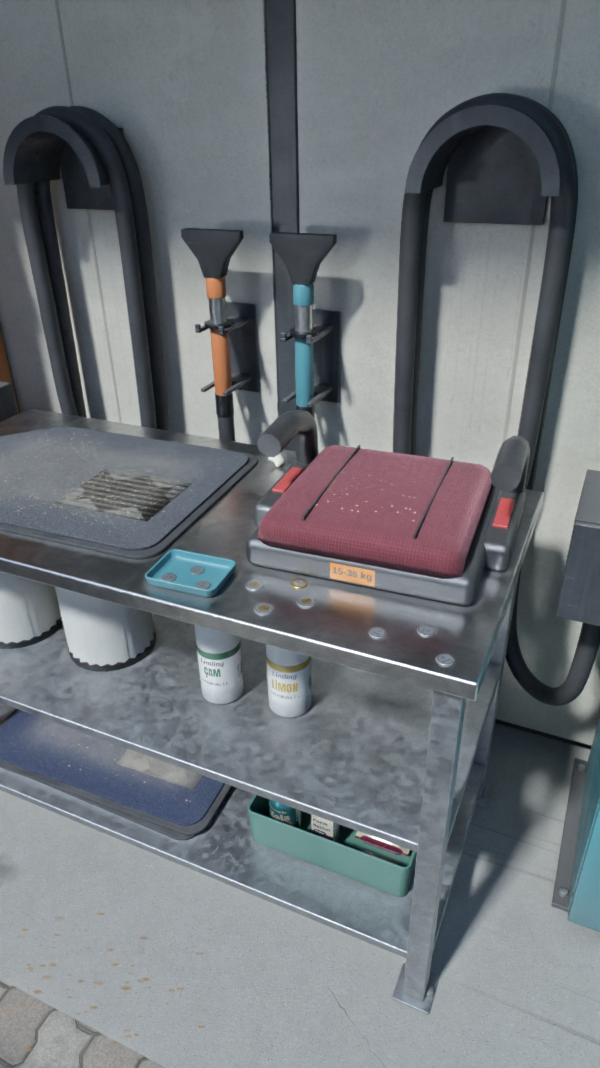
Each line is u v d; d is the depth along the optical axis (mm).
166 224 1592
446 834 1115
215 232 1443
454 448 1565
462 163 1291
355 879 1416
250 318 1608
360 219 1418
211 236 1450
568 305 1338
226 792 1591
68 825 1689
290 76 1347
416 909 1210
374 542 1046
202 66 1403
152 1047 1284
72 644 1518
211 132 1456
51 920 1490
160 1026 1313
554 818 1681
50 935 1463
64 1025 1317
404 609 1046
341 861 1404
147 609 1098
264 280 1560
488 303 1394
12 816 1714
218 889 1543
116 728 1376
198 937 1454
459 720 975
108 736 1363
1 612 1545
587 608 1218
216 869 1450
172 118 1475
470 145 1273
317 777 1266
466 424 1528
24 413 1770
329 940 1443
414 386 1481
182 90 1440
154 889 1546
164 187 1553
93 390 1904
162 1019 1323
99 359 1847
